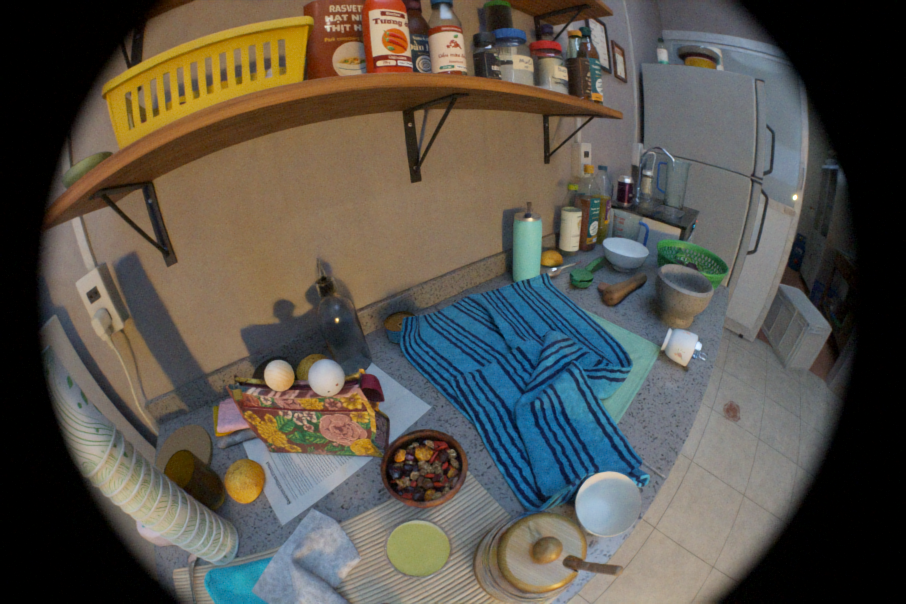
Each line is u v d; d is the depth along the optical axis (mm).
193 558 131
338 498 280
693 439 868
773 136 450
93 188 93
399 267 596
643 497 227
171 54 97
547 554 121
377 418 366
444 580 186
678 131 858
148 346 307
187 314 353
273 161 366
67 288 147
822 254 1039
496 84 320
